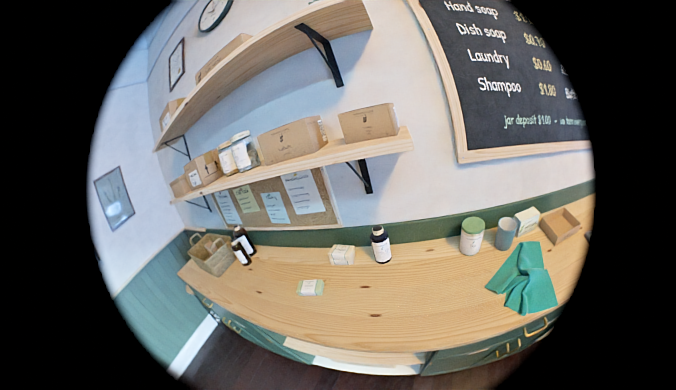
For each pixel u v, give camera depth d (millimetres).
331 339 382
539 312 160
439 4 279
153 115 875
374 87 501
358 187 655
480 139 453
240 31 481
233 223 942
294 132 446
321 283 576
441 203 593
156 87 742
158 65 647
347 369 746
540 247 325
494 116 402
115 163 583
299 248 841
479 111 417
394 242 691
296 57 508
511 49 256
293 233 813
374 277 574
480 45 308
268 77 562
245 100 623
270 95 592
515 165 442
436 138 513
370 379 688
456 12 274
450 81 404
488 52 308
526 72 269
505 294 292
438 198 590
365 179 629
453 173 540
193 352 777
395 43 415
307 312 492
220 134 726
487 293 334
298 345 677
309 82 541
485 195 528
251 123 660
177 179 699
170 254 1075
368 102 526
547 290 189
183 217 1242
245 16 440
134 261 662
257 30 473
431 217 625
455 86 412
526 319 177
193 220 1169
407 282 509
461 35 318
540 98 281
